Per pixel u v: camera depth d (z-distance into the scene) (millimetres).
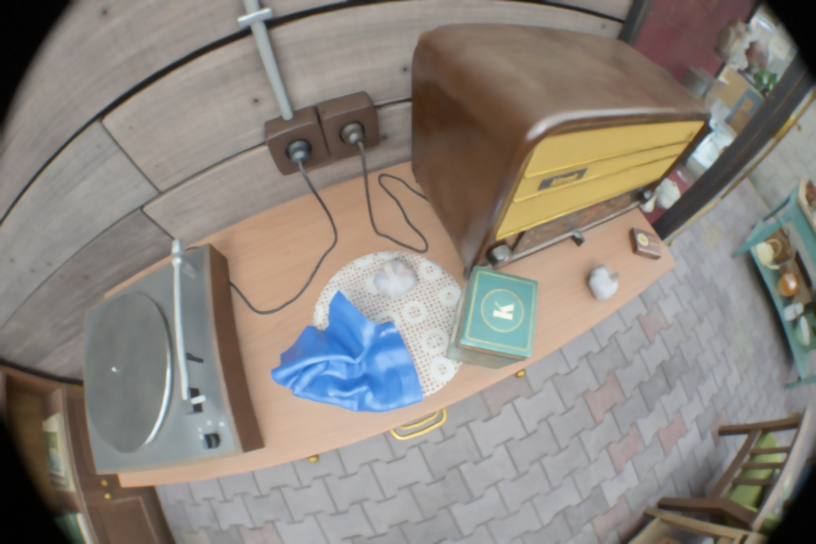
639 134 241
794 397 802
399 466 903
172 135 281
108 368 271
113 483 504
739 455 572
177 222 408
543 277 446
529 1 342
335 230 438
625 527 719
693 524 455
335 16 257
